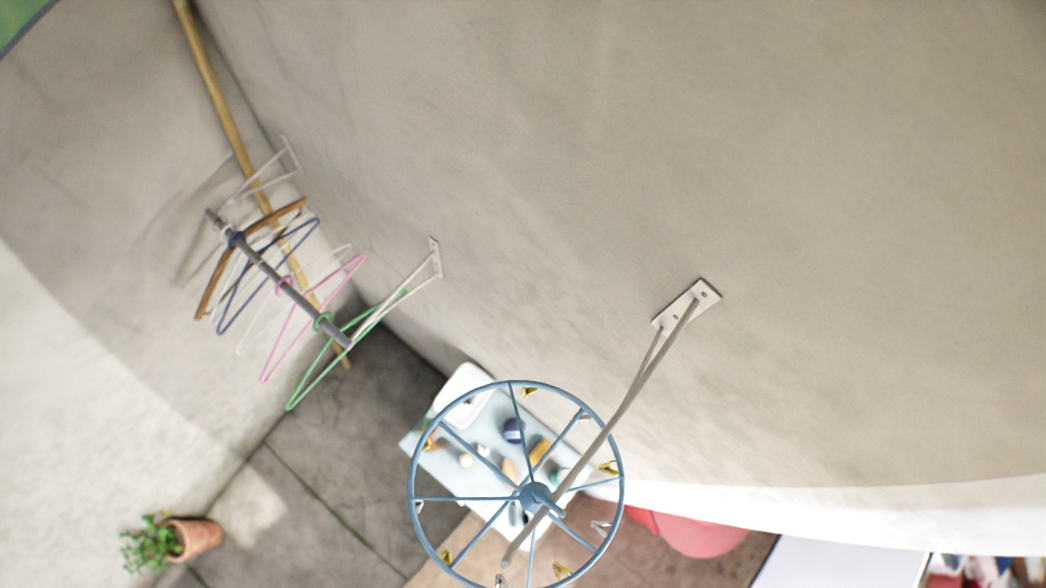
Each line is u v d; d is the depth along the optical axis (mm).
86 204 630
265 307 1499
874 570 830
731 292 350
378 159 650
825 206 208
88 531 1215
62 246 631
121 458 1225
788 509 575
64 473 972
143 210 785
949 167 111
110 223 720
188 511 1924
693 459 734
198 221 966
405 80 419
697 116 234
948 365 187
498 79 334
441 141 487
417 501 635
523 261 612
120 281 848
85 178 589
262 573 2056
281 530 2111
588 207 409
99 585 1448
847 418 329
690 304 391
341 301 1974
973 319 148
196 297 1147
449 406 610
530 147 391
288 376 2016
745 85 188
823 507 480
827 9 108
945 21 55
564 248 507
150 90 588
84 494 1110
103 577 1455
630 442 934
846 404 319
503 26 273
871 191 170
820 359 313
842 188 187
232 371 1572
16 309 587
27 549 897
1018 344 116
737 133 222
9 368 630
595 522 654
